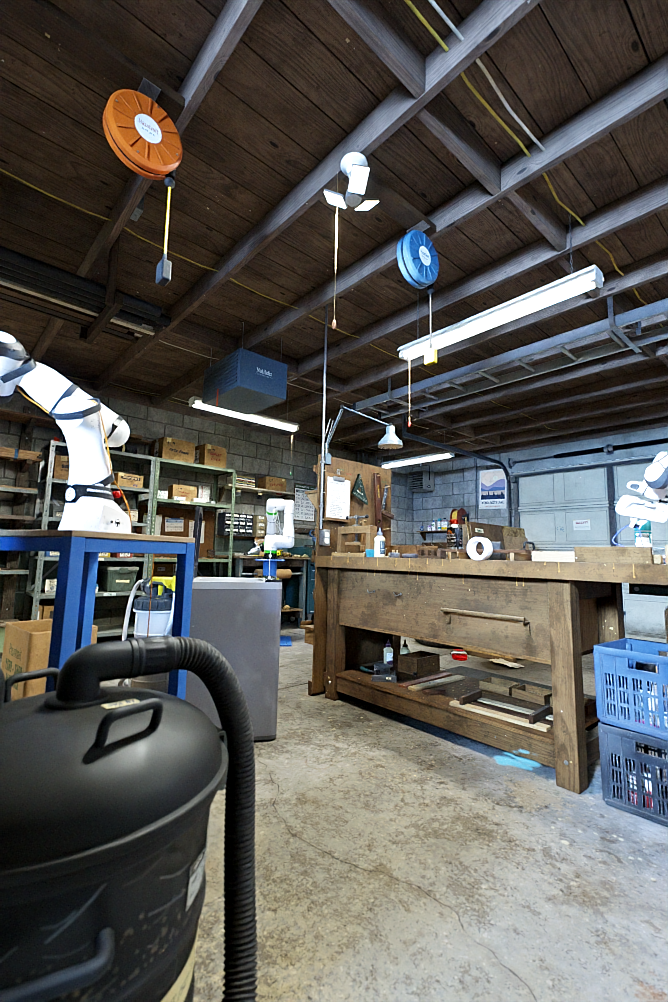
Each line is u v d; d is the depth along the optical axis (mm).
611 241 2574
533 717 1992
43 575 4294
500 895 1227
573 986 977
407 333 3659
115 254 2518
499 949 1060
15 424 4253
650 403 4736
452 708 2216
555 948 1069
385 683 2622
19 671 2041
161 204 2377
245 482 5550
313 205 2356
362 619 2734
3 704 789
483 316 2628
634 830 1544
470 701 2269
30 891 542
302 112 1869
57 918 559
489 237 2558
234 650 2188
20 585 4180
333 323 1861
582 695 1855
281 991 946
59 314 2741
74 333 3809
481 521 7020
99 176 2215
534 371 3625
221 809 1597
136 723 725
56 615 1044
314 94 1797
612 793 1687
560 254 2476
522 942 1081
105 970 540
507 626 2064
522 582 2033
